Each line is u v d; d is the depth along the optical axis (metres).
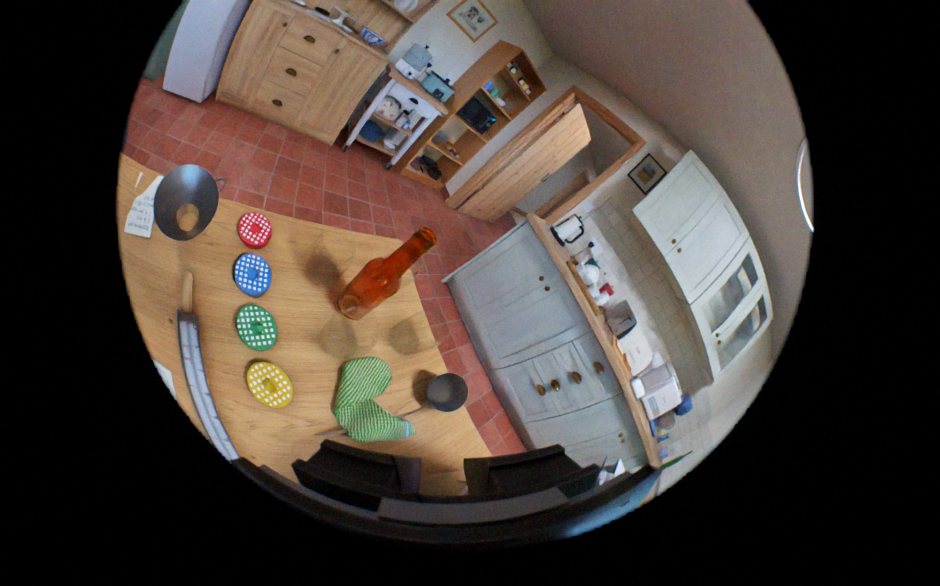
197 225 0.141
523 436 0.933
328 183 1.432
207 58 0.390
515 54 1.675
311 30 0.875
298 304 0.256
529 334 1.175
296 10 0.688
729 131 0.517
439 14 1.476
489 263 1.490
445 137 2.408
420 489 0.091
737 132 0.444
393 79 1.455
